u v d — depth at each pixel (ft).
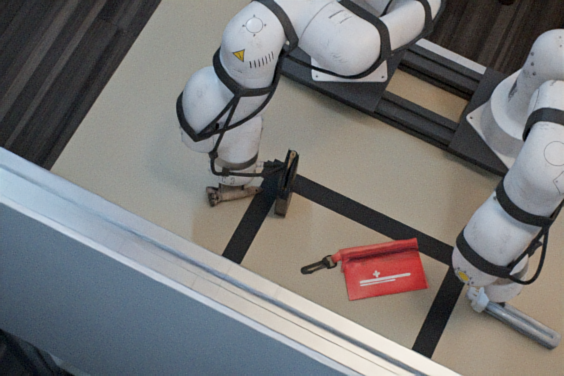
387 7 4.880
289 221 5.524
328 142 5.723
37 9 8.875
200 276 2.901
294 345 2.838
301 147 5.700
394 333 5.320
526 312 5.413
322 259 5.442
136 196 5.521
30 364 6.360
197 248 2.929
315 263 5.422
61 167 5.558
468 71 5.809
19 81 8.593
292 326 2.858
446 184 5.671
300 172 5.641
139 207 5.498
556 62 4.823
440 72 5.794
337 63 4.431
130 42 8.808
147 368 4.204
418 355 2.850
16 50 8.705
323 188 5.612
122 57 8.746
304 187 5.607
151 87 5.784
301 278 5.403
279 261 5.432
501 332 5.361
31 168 2.991
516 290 5.081
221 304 2.873
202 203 5.531
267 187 5.592
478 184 5.684
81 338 4.322
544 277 5.496
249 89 4.554
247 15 4.382
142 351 3.929
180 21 5.964
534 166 4.156
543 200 4.247
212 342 3.237
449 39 9.034
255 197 5.564
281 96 5.817
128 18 8.900
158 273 2.897
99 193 5.514
